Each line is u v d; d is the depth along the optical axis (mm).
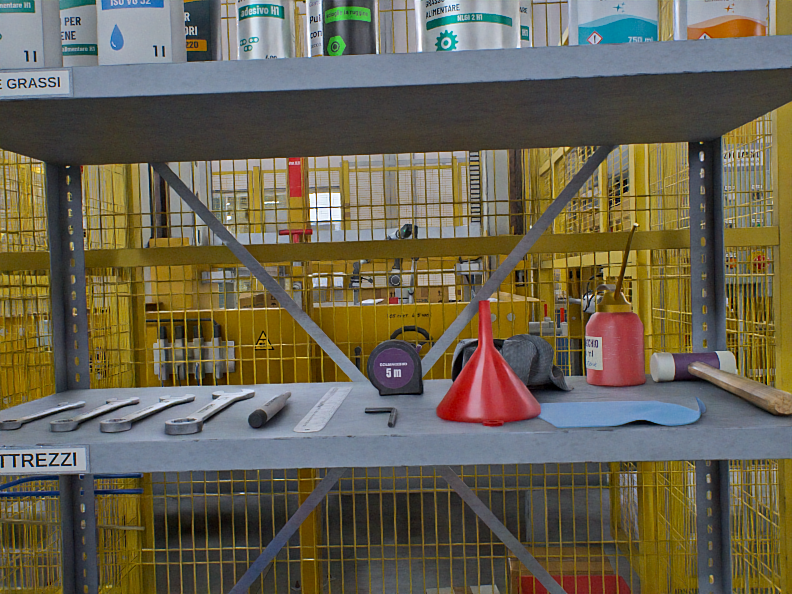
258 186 6985
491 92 798
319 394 1060
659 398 938
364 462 771
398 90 777
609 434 761
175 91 768
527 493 2750
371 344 2516
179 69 767
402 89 773
